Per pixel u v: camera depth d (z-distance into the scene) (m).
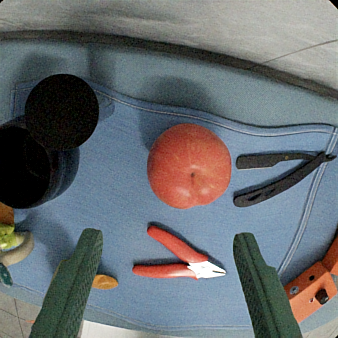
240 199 0.333
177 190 0.261
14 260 0.294
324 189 0.337
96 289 0.374
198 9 0.184
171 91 0.314
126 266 0.365
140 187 0.339
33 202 0.271
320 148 0.324
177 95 0.315
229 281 0.370
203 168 0.257
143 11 0.212
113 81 0.312
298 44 0.202
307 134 0.320
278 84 0.312
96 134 0.324
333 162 0.328
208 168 0.257
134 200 0.343
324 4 0.103
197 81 0.311
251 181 0.336
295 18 0.147
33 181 0.324
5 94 0.315
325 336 1.473
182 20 0.221
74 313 0.112
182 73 0.309
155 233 0.341
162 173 0.261
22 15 0.236
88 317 0.391
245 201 0.334
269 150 0.325
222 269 0.358
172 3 0.181
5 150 0.297
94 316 0.391
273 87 0.311
